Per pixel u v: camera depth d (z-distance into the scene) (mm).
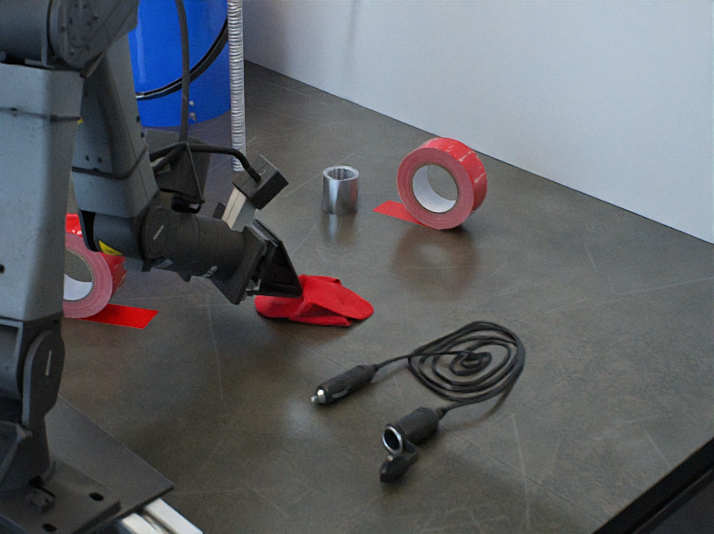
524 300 1353
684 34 1415
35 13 869
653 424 1154
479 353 1248
